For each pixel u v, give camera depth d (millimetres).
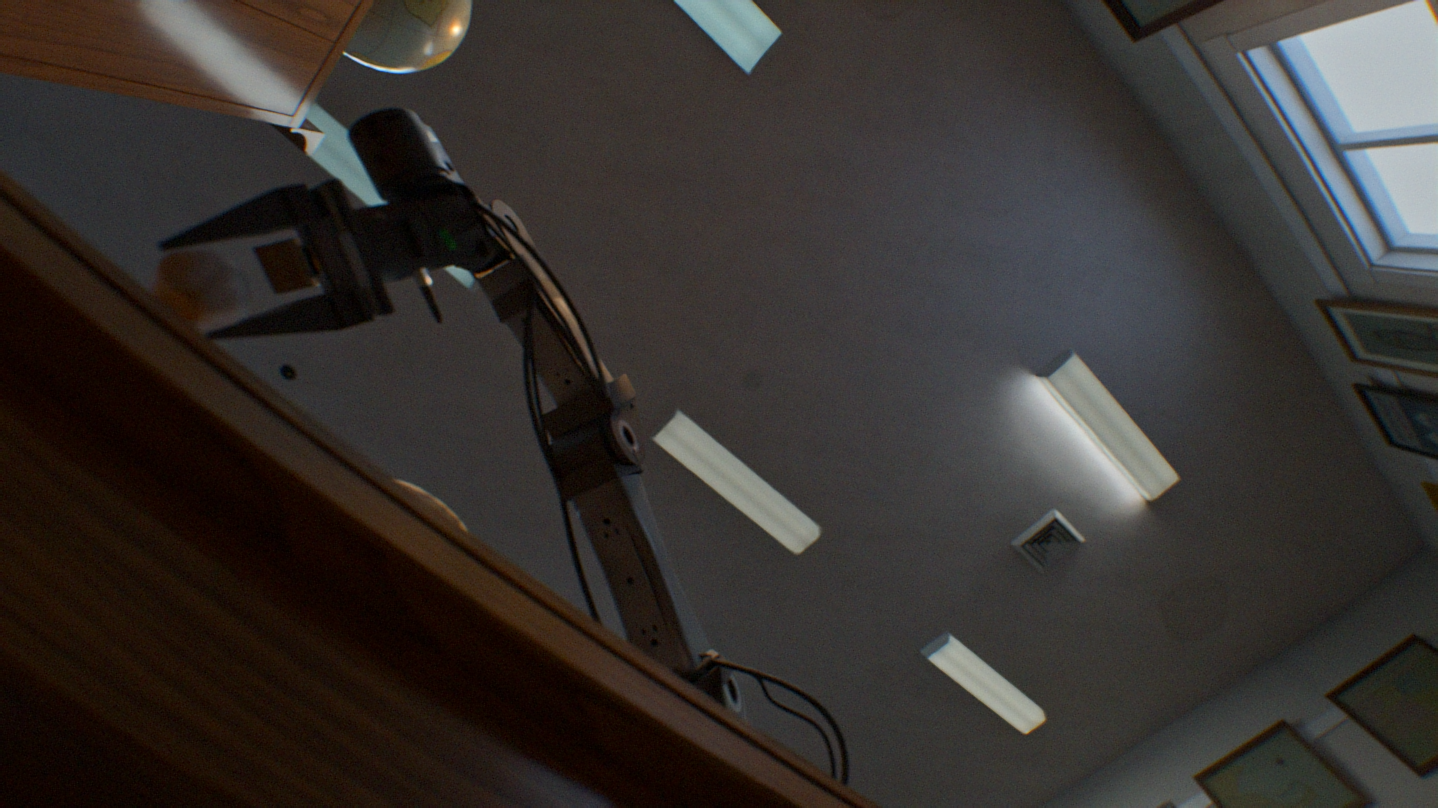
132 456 214
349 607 238
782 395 2929
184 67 541
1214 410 2930
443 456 3076
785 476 3089
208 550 211
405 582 241
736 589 3353
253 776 169
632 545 475
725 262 2702
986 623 3429
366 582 241
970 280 2714
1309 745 3022
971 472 3069
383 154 397
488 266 520
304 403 2981
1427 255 1851
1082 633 3457
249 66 609
